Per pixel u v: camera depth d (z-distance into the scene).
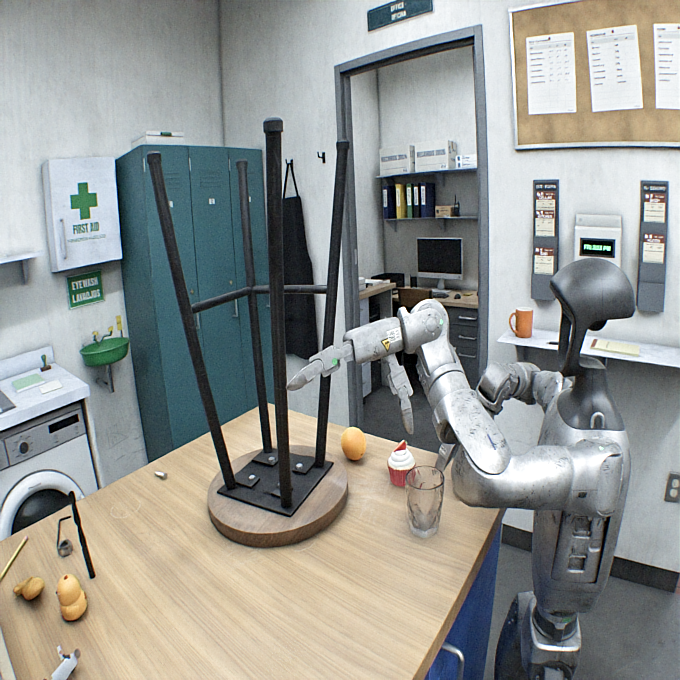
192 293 2.320
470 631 0.824
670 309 1.423
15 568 0.672
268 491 0.863
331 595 0.657
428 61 4.068
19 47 1.660
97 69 2.052
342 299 2.482
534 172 1.682
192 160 2.226
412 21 1.872
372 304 4.133
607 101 1.415
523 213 1.750
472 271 4.254
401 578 0.680
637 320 1.519
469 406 0.503
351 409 2.589
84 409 1.704
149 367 2.310
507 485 0.459
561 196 1.630
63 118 1.936
